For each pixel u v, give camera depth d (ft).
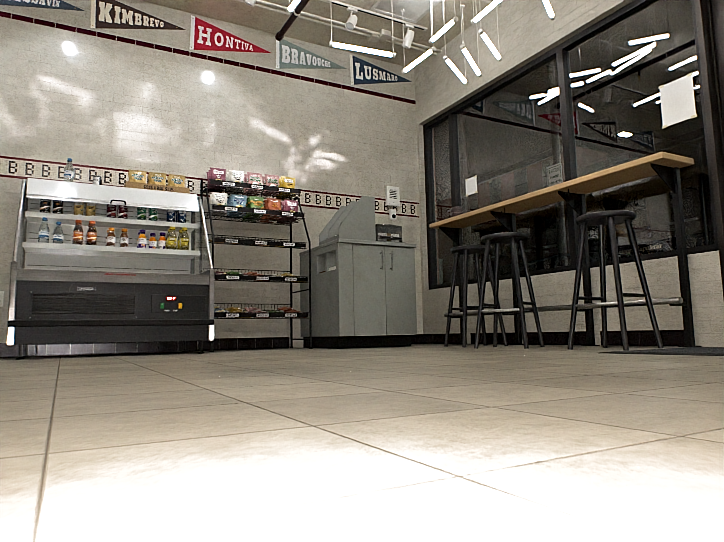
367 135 18.620
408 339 15.558
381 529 1.105
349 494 1.351
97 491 1.418
